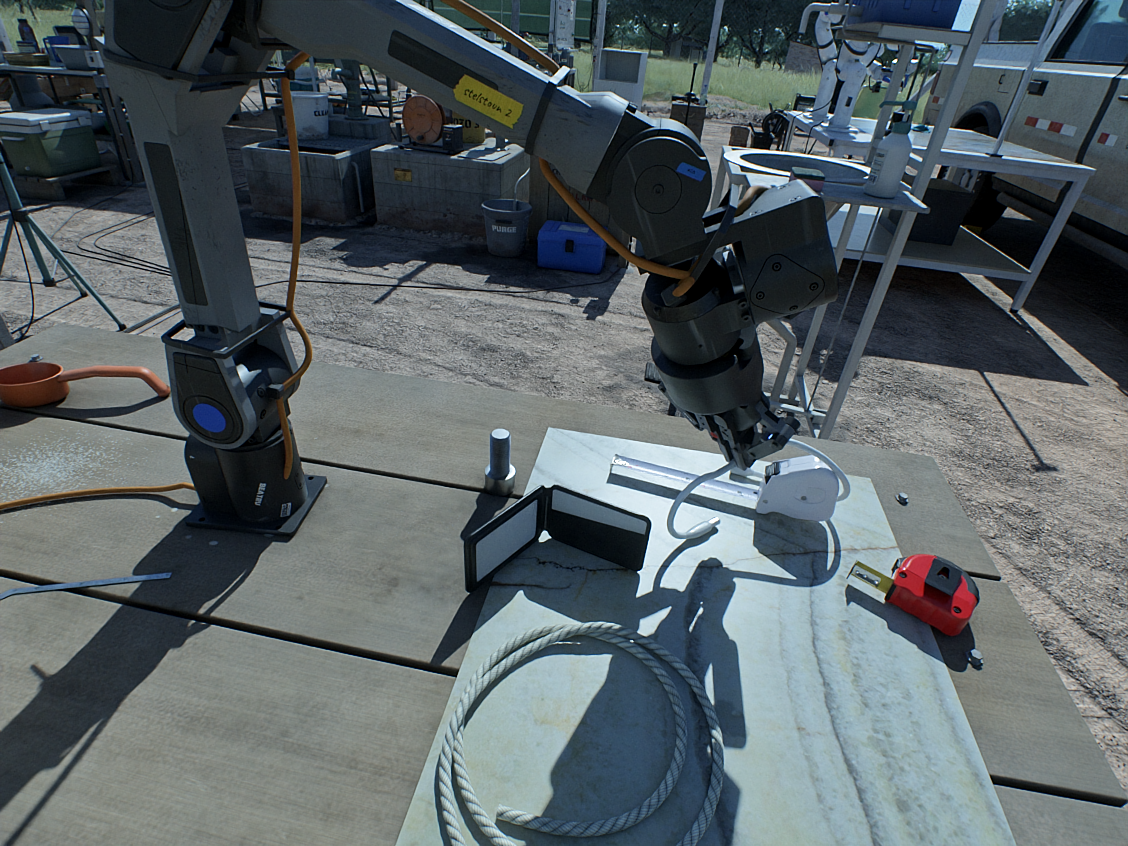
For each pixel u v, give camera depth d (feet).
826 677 1.433
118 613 1.442
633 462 2.046
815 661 1.469
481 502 1.882
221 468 1.629
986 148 10.144
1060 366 8.719
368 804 1.133
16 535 1.623
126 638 1.387
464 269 10.276
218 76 1.068
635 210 1.079
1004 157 9.328
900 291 11.033
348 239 11.235
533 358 7.689
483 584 1.606
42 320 7.629
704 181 1.036
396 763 1.201
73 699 1.254
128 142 13.000
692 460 2.144
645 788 1.190
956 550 1.849
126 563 1.573
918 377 8.049
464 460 2.056
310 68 17.433
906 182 11.173
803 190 1.107
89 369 2.138
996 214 14.212
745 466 1.762
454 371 7.251
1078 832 1.170
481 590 1.589
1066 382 8.271
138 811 1.088
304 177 11.564
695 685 1.368
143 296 8.463
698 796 1.184
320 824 1.097
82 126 12.508
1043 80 11.805
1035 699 1.422
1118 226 9.348
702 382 1.319
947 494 2.089
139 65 1.017
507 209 11.230
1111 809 1.211
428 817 1.118
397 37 1.001
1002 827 1.167
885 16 4.065
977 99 14.430
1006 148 10.455
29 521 1.670
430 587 1.585
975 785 1.235
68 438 1.998
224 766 1.169
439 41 0.998
